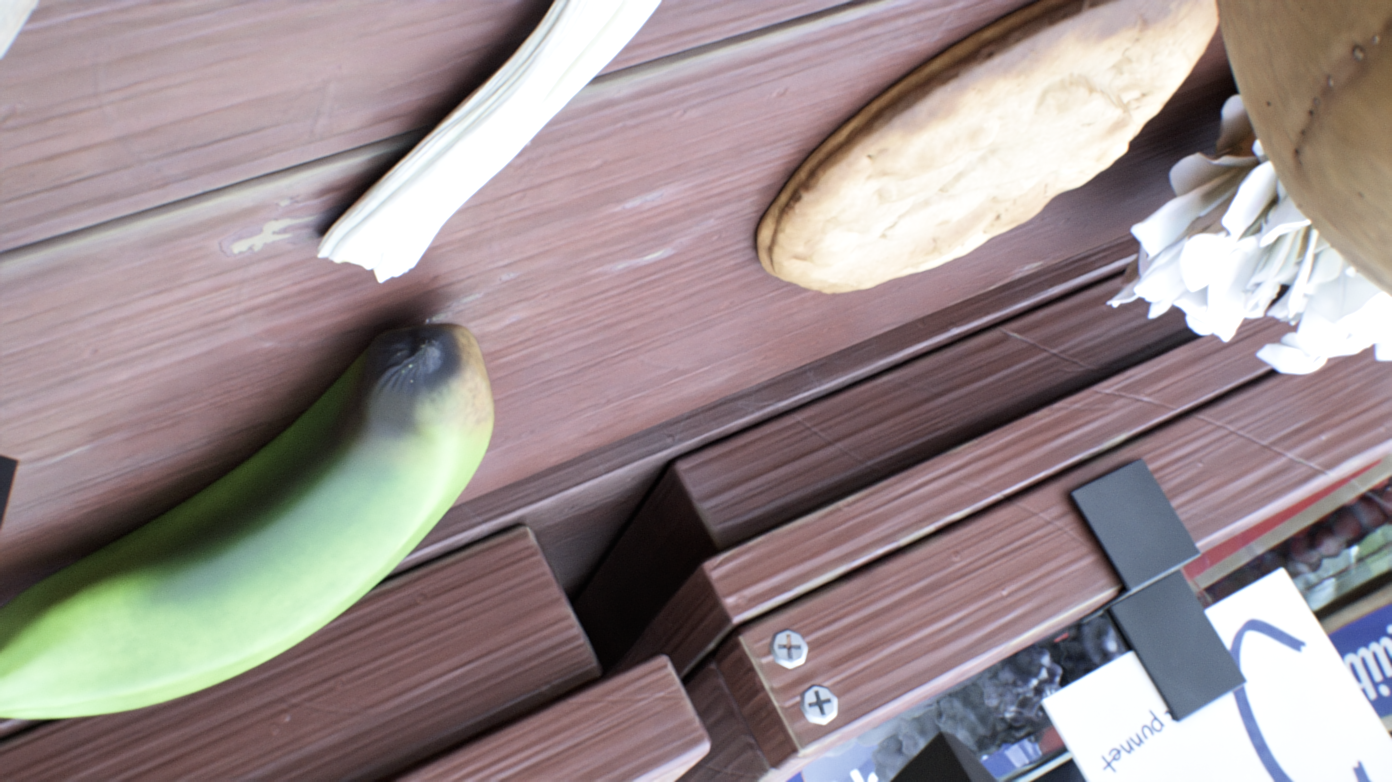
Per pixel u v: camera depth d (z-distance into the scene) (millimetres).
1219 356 412
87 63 147
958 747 138
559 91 178
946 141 250
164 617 237
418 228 192
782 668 344
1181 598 387
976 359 402
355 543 235
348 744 324
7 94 146
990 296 410
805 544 359
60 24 141
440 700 332
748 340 321
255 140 172
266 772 317
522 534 351
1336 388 417
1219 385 408
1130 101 283
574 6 169
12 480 109
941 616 360
